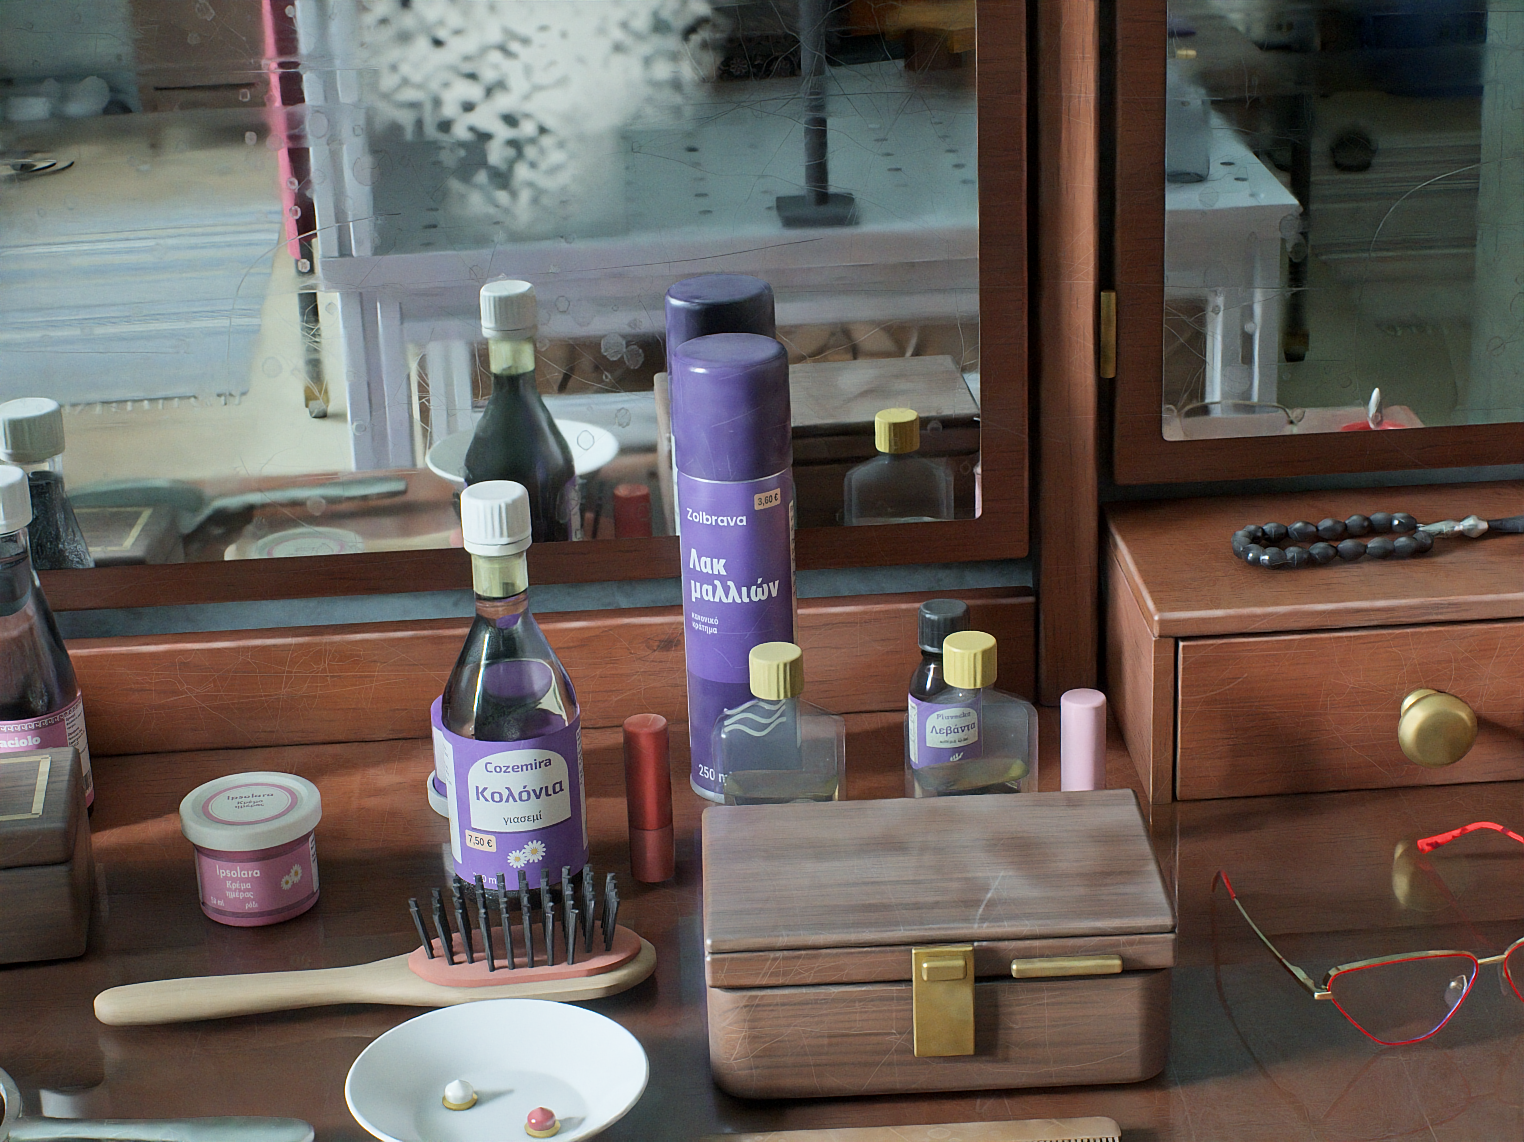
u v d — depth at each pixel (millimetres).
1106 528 1414
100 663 1402
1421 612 1306
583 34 1292
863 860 1130
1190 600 1312
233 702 1413
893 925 1082
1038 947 1083
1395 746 1330
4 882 1209
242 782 1272
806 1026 1092
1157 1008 1096
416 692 1417
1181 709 1317
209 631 1416
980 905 1094
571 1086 1106
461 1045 1121
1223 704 1317
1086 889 1102
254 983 1174
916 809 1169
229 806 1250
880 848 1139
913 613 1419
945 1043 1091
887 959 1083
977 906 1093
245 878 1237
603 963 1172
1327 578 1330
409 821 1345
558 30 1290
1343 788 1336
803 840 1147
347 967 1187
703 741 1347
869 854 1135
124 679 1406
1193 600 1312
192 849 1327
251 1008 1170
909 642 1424
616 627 1412
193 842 1236
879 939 1080
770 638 1324
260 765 1406
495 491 1209
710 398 1281
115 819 1357
